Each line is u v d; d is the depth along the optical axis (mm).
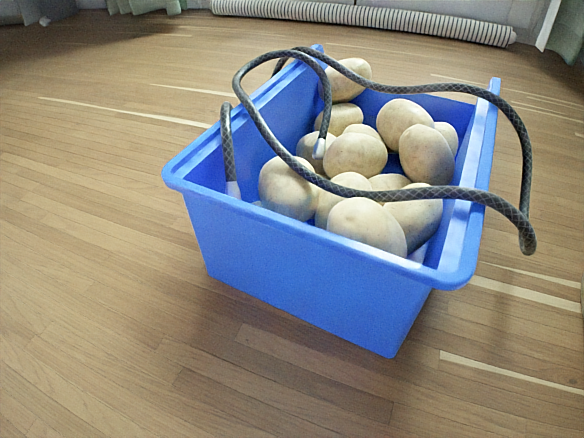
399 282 267
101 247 479
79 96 844
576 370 331
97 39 1198
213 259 402
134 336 382
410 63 914
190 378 348
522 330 370
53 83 923
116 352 369
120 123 729
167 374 351
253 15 1253
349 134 440
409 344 368
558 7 772
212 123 711
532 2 957
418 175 429
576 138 648
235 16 1296
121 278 440
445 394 328
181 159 345
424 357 356
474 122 388
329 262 294
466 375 340
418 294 265
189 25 1238
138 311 406
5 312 403
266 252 333
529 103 752
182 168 345
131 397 334
